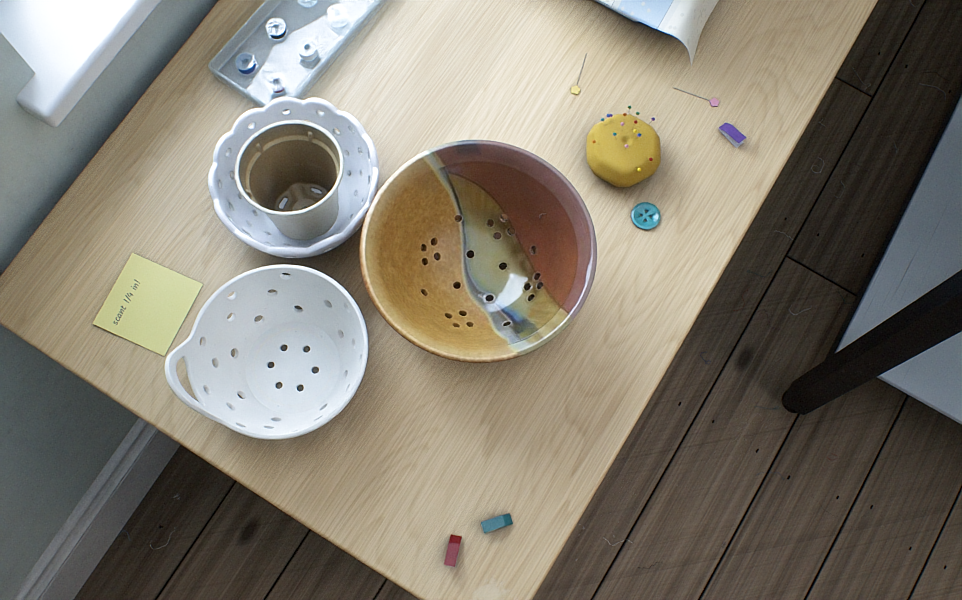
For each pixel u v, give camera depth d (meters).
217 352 0.844
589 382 0.881
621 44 0.977
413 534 0.841
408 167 0.830
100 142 0.980
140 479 1.516
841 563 1.559
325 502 0.847
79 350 0.881
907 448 1.612
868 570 1.556
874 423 1.624
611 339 0.892
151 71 0.994
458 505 0.849
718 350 1.654
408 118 0.950
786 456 1.606
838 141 1.766
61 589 1.458
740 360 1.650
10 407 1.092
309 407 0.864
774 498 1.587
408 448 0.862
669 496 1.585
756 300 1.680
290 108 0.879
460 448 0.862
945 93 1.798
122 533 1.554
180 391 0.761
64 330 0.886
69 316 0.890
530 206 0.865
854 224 1.722
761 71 0.971
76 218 0.916
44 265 0.903
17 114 0.844
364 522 0.843
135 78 0.975
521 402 0.875
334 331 0.873
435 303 0.866
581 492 0.853
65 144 0.930
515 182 0.856
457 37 0.976
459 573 0.833
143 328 0.887
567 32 0.979
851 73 1.805
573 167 0.938
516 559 0.837
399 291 0.833
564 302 0.813
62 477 1.308
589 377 0.882
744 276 1.692
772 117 0.957
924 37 1.830
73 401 1.223
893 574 1.555
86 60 0.841
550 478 0.856
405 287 0.846
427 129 0.947
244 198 0.896
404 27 0.978
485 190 0.870
